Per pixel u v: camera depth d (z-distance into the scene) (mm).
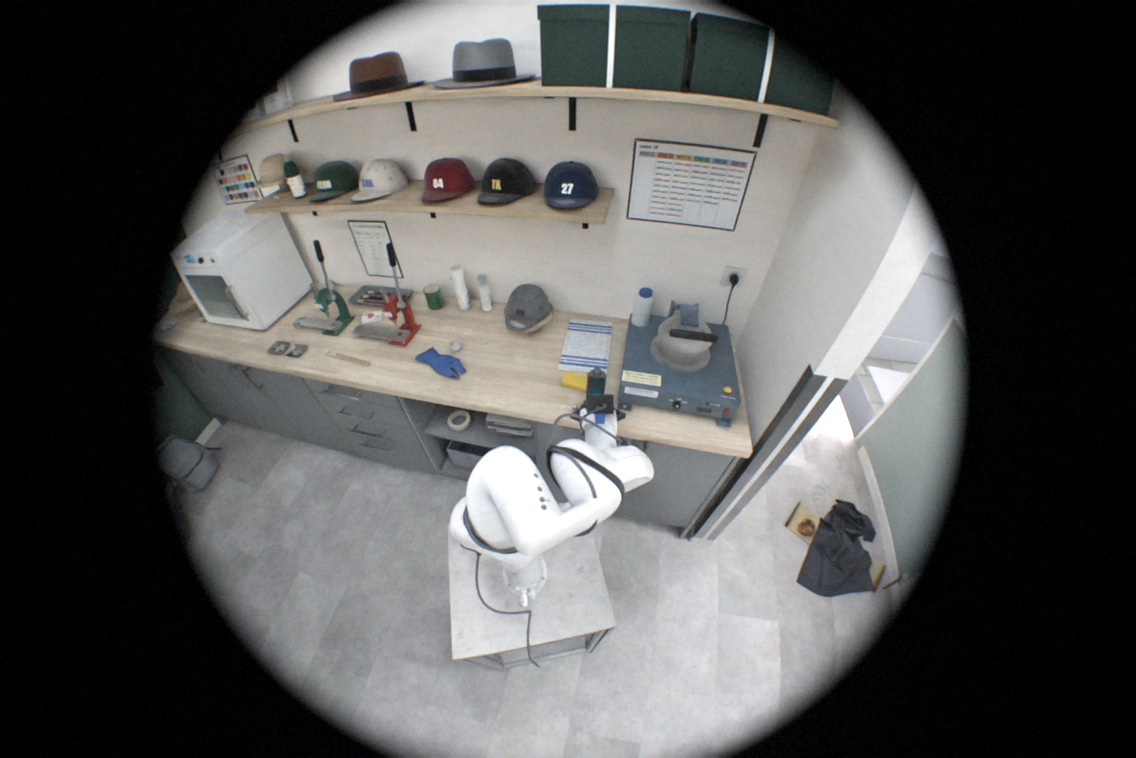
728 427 1193
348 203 1209
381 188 1226
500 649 856
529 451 1591
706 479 1367
